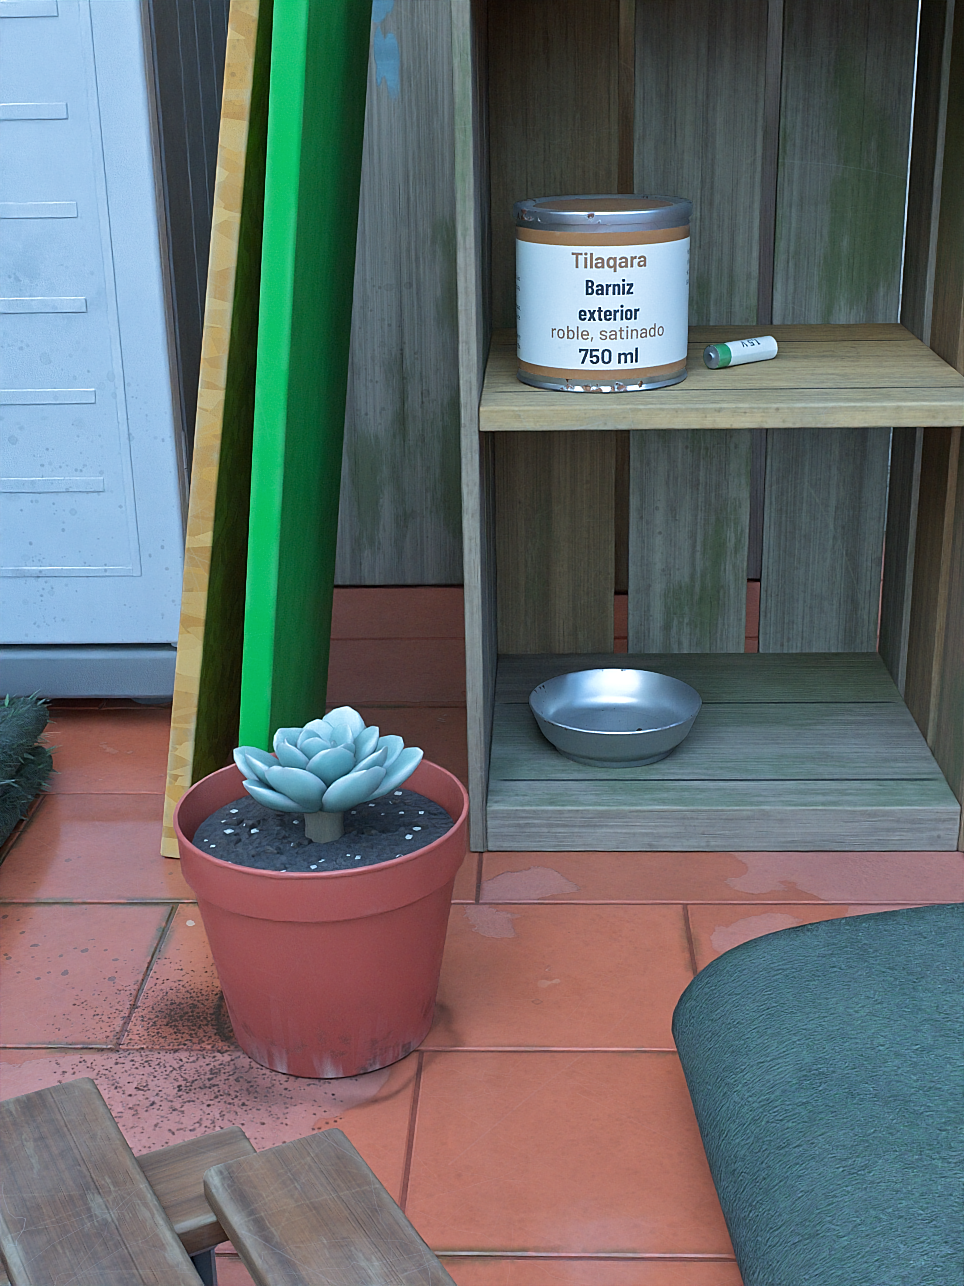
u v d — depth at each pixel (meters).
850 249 1.140
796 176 1.125
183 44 1.157
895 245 1.138
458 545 1.481
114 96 1.049
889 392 0.941
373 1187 0.583
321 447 0.999
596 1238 0.690
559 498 1.207
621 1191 0.717
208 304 0.897
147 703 1.245
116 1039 0.829
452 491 1.473
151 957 0.907
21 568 1.157
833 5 1.088
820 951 0.744
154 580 1.158
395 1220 0.567
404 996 0.791
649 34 1.098
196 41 1.199
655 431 1.187
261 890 0.744
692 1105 0.774
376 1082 0.795
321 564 1.068
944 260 1.028
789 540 1.211
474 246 0.892
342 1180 0.587
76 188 1.069
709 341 1.101
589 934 0.920
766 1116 0.661
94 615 1.168
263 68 0.885
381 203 1.430
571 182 1.131
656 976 0.879
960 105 0.987
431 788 0.847
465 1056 0.814
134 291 1.090
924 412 0.917
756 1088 0.678
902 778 1.030
